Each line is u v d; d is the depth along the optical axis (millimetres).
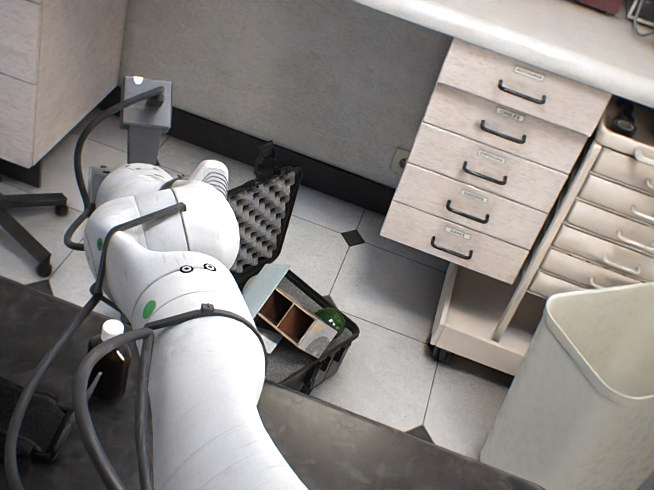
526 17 1931
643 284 2016
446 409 2277
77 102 2590
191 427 426
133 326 546
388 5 1873
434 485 1156
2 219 2279
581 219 2063
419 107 2628
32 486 1013
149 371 471
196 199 617
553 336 1849
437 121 2035
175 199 619
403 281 2626
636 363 2134
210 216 612
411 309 2540
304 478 1113
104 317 1245
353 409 2201
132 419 1117
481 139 2031
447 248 2218
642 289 2022
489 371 2423
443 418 2251
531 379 1931
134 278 558
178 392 454
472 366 2422
